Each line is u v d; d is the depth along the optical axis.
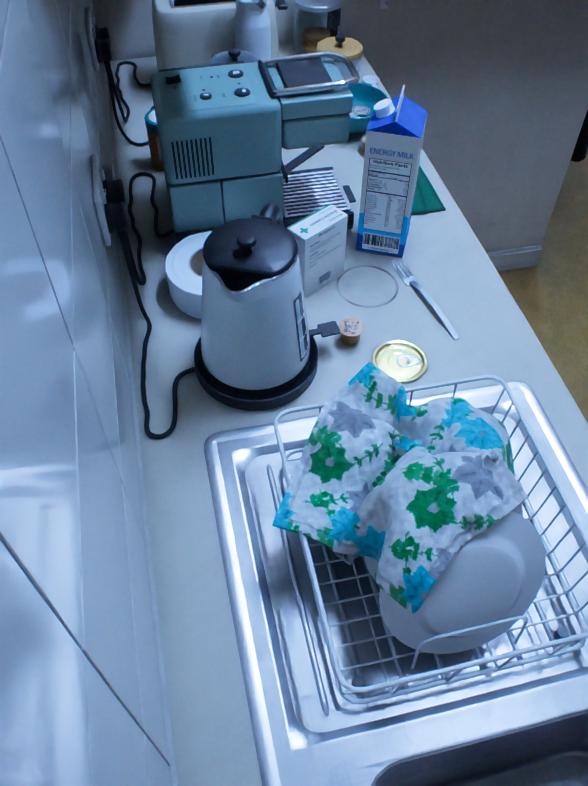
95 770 0.372
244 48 1.360
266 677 0.738
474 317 1.087
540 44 1.833
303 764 0.684
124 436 0.802
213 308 0.872
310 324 1.073
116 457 0.701
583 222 2.666
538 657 0.739
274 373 0.933
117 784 0.421
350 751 0.692
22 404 0.360
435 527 0.662
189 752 0.692
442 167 2.086
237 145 1.035
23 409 0.360
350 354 1.035
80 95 0.927
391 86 1.840
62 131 0.686
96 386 0.644
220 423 0.953
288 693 0.732
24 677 0.281
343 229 1.066
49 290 0.487
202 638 0.767
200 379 0.981
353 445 0.791
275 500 0.879
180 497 0.880
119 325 0.968
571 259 2.525
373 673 0.748
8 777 0.240
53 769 0.296
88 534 0.479
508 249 2.415
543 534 0.852
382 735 0.702
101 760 0.391
